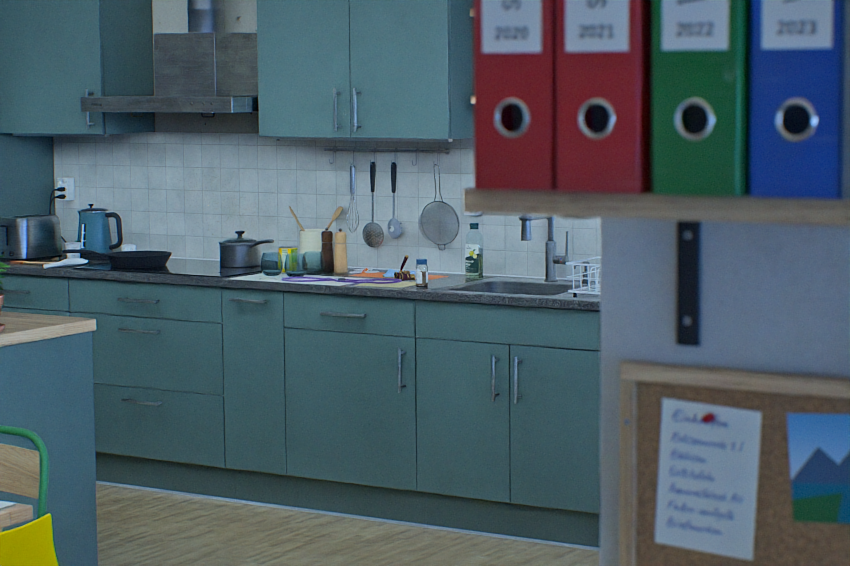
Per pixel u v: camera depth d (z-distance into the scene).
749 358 1.925
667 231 1.958
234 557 7.027
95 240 8.551
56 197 8.854
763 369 1.918
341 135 7.709
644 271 1.975
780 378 1.893
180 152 8.573
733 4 1.573
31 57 8.517
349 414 7.514
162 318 7.954
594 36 1.645
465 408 7.238
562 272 7.641
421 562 6.932
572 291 7.030
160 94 8.226
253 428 7.763
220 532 7.409
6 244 8.523
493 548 7.126
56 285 8.235
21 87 8.565
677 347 1.964
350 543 7.219
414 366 7.337
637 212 1.653
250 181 8.389
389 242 8.048
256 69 8.302
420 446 7.358
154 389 8.012
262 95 7.891
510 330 7.105
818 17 1.546
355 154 8.094
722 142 1.590
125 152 8.736
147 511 7.773
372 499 7.575
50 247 8.612
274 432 7.711
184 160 8.565
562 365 7.007
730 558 1.944
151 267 8.176
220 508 7.815
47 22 8.450
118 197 8.782
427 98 7.486
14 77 8.580
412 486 7.394
